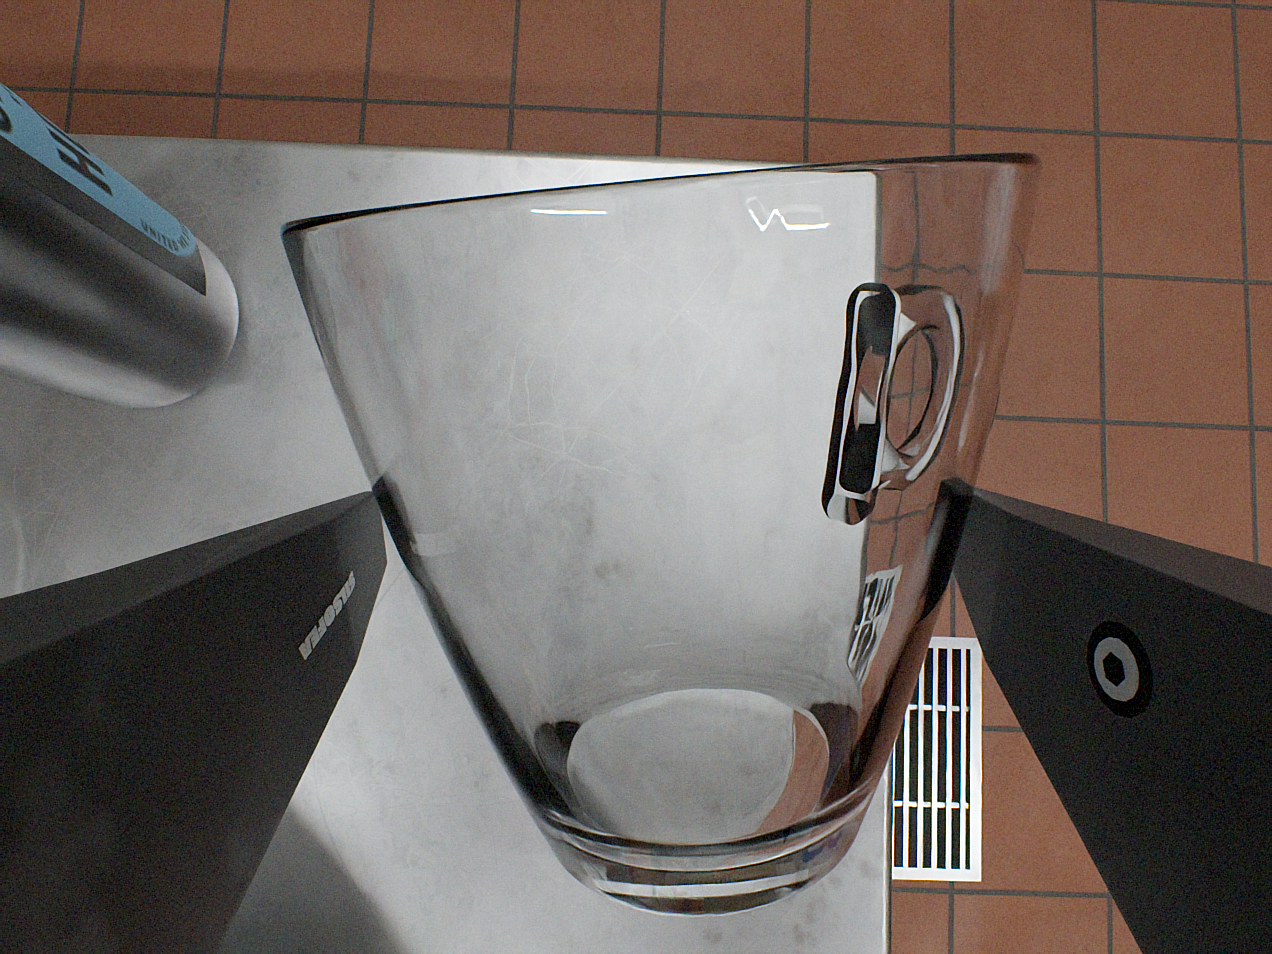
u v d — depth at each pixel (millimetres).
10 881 54
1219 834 64
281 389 249
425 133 1156
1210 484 1120
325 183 255
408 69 1165
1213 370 1136
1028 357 1134
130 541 244
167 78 1160
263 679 81
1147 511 1115
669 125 1161
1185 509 1116
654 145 1158
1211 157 1166
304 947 233
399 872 235
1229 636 62
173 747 69
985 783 1077
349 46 1167
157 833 67
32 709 55
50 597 66
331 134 1154
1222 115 1173
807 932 235
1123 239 1153
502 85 1164
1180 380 1134
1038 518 88
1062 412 1127
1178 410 1129
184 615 69
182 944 71
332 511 96
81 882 60
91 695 60
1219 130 1170
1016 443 1122
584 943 234
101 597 66
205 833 73
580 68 1168
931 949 1056
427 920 234
